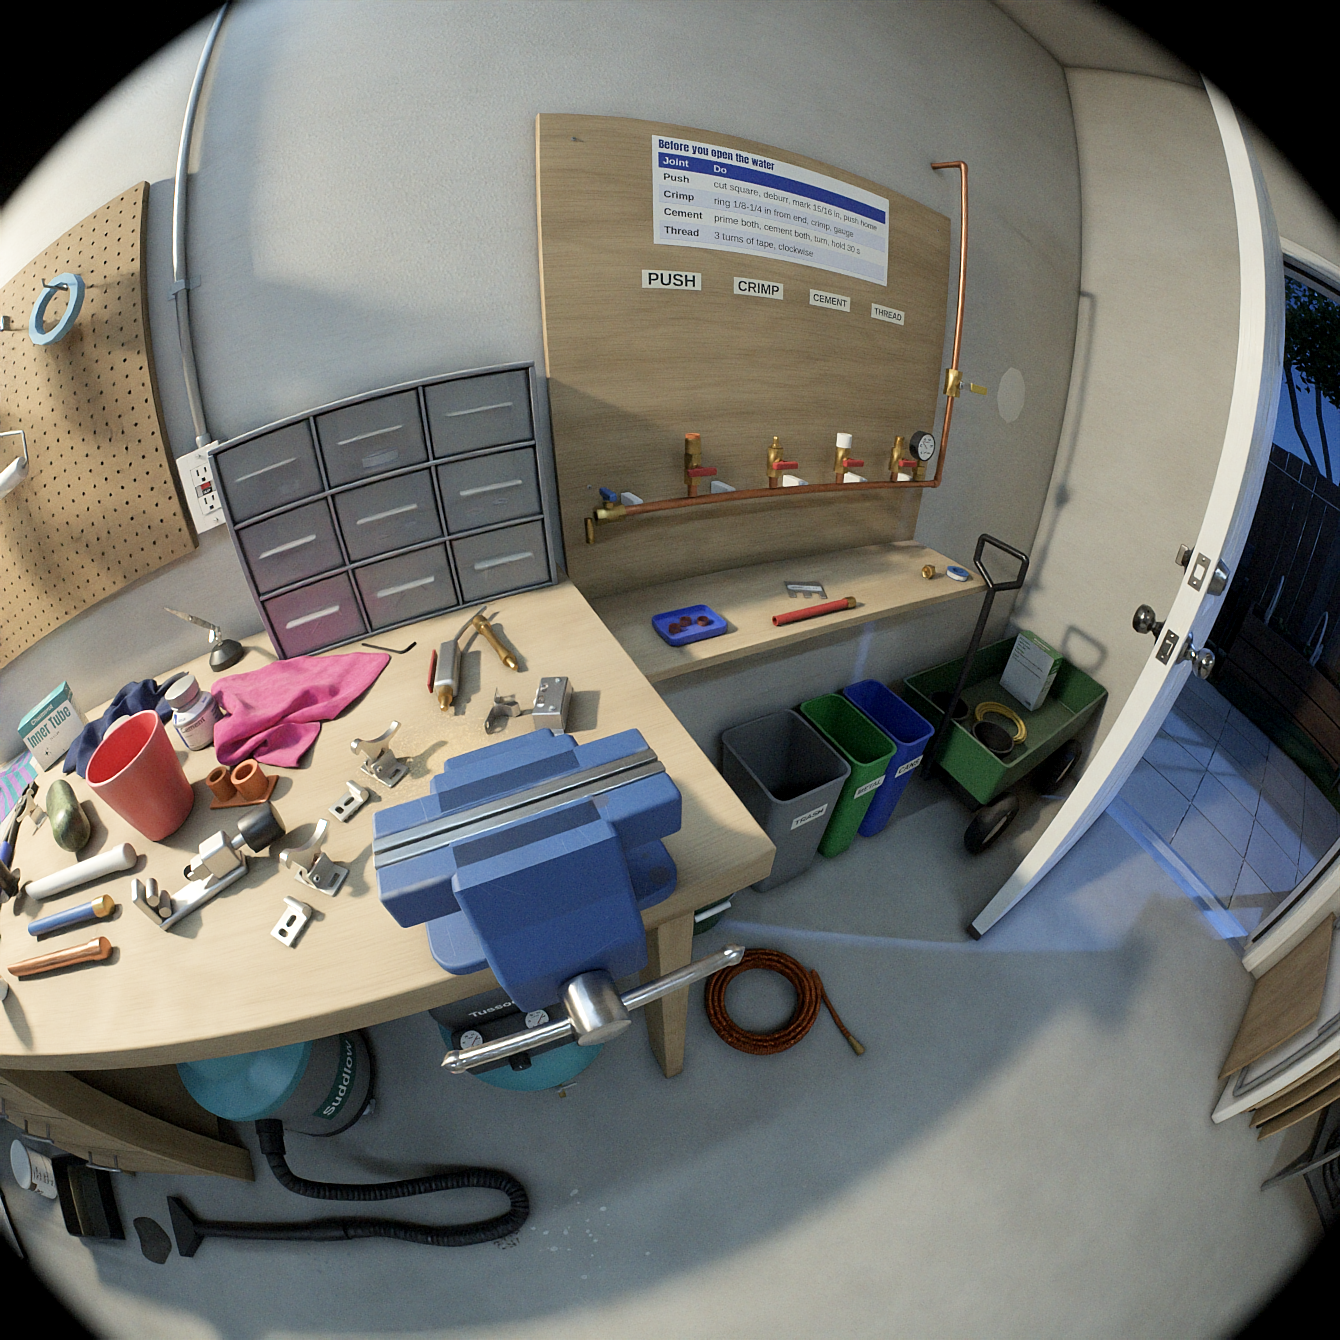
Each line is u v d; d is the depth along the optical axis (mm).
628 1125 866
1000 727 1276
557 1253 631
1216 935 948
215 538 523
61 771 388
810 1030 1021
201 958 254
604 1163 798
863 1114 851
